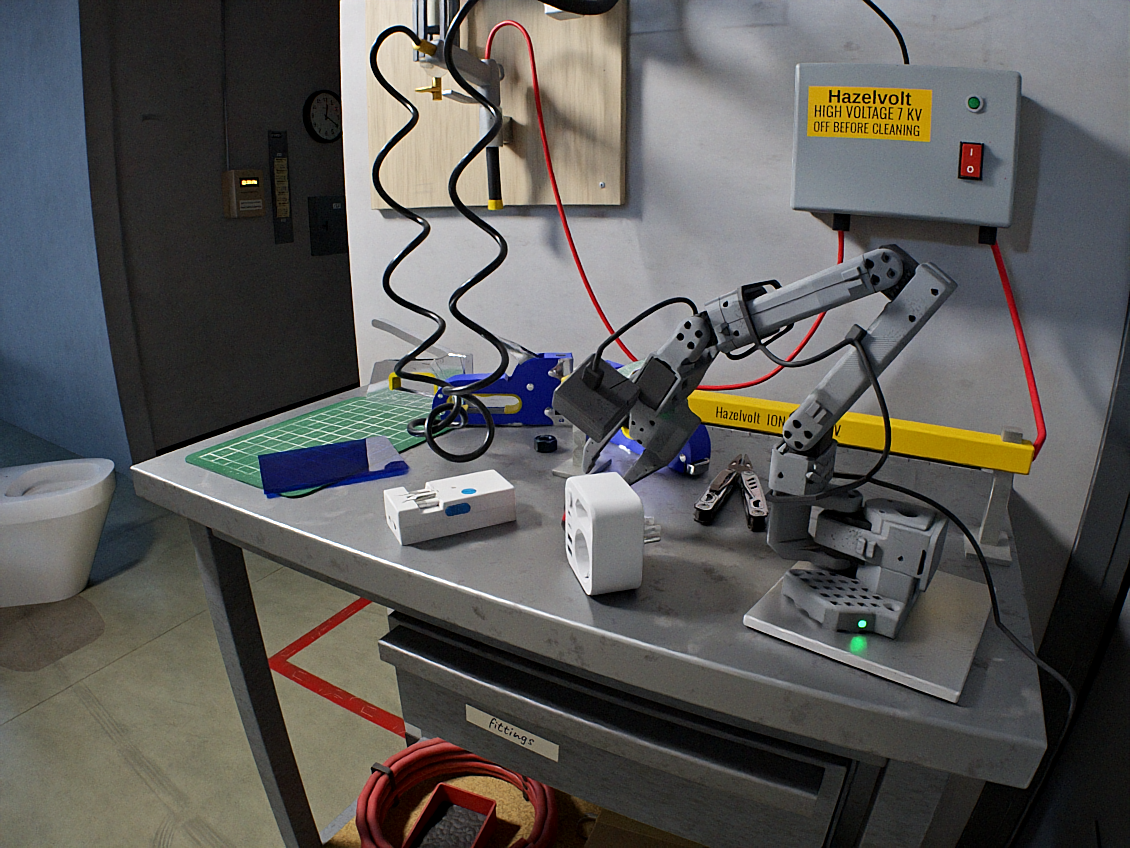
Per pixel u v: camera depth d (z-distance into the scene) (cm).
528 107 82.2
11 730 137.5
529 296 92.6
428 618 59.4
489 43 77.1
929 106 55.6
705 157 75.5
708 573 51.3
